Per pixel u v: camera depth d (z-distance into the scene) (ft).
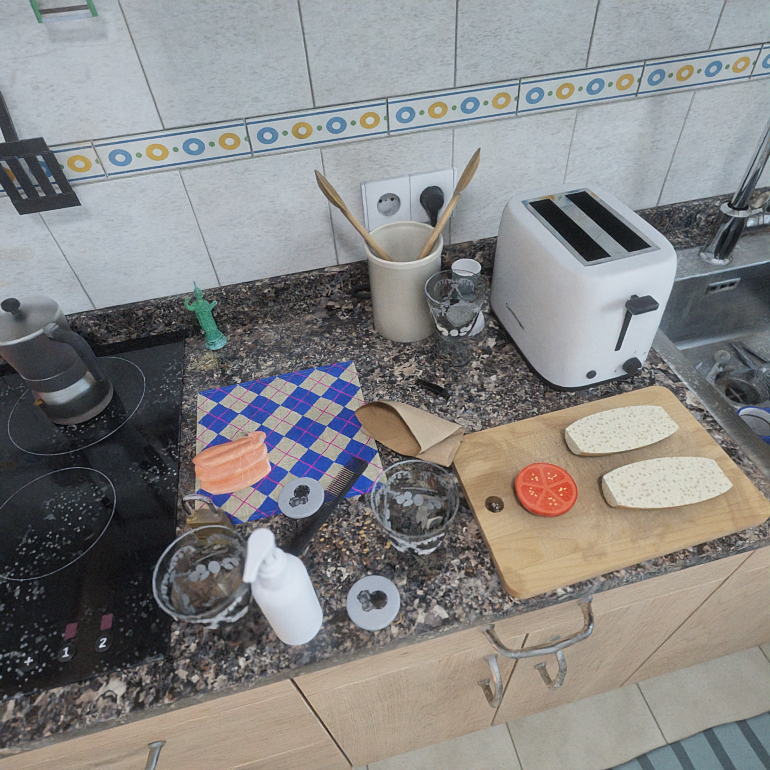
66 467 2.273
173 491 2.159
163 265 2.708
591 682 3.421
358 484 2.151
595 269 2.037
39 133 2.171
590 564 1.823
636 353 2.336
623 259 2.071
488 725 3.639
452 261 3.072
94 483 2.207
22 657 1.745
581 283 2.031
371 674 2.163
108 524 2.070
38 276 2.595
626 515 1.941
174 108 2.222
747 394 3.135
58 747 1.891
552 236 2.211
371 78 2.321
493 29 2.298
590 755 3.889
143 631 1.782
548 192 2.469
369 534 2.002
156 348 2.775
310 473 2.202
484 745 3.966
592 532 1.903
